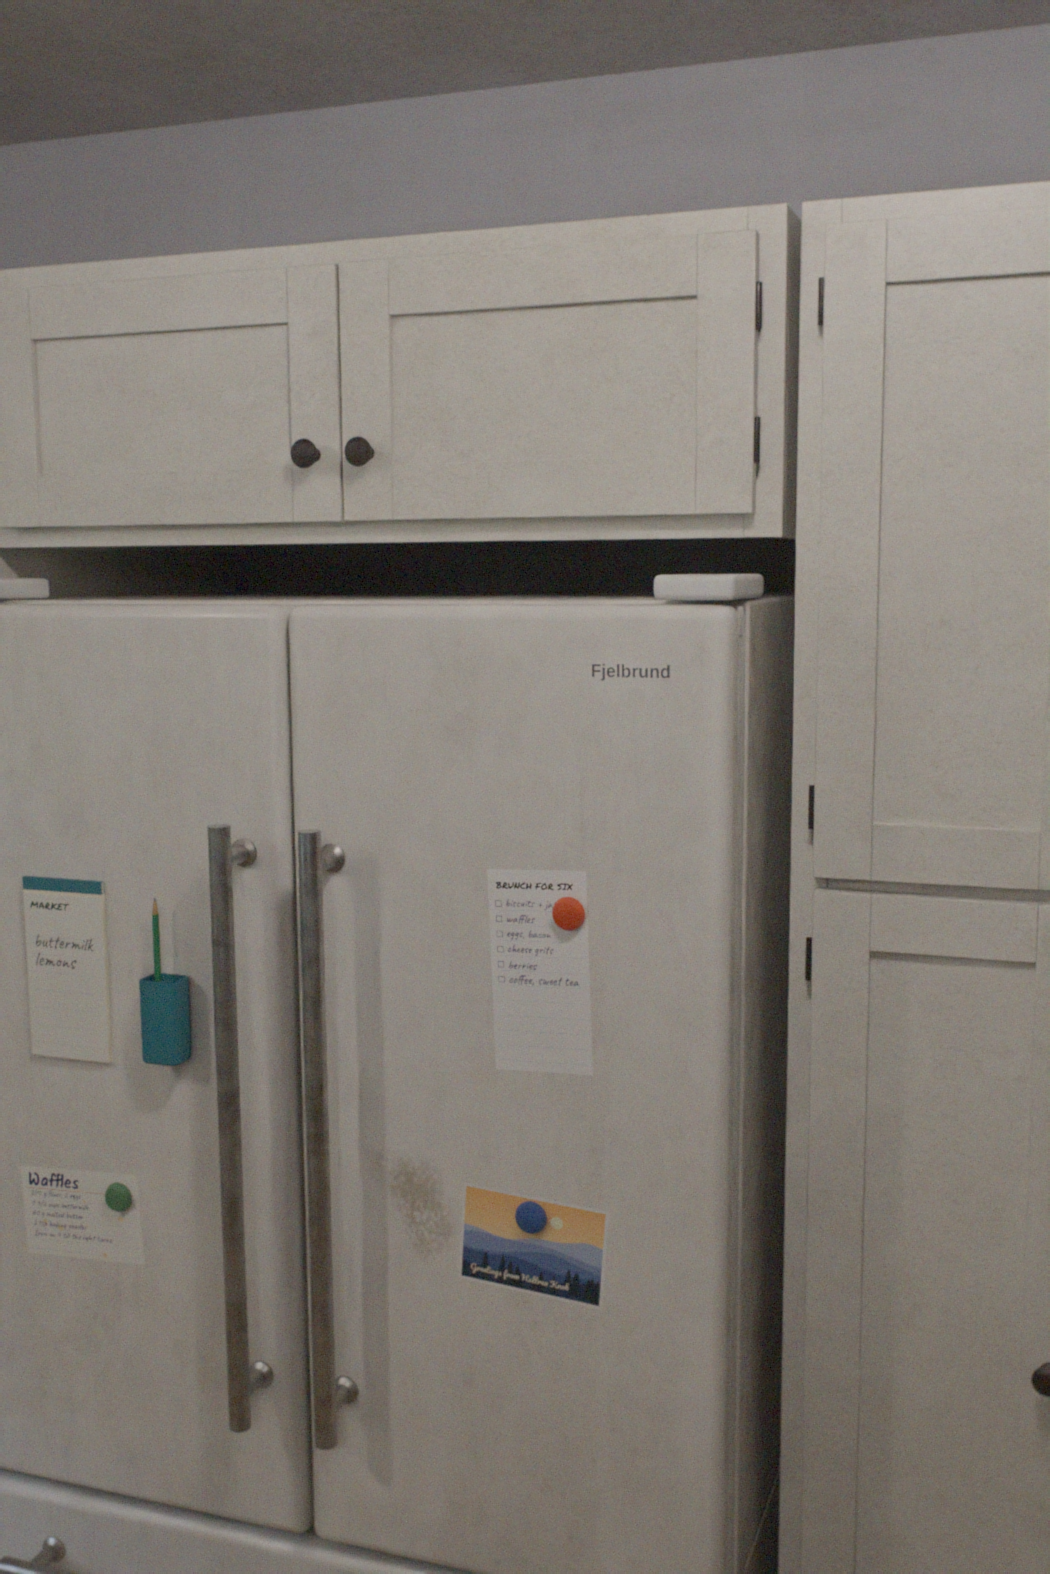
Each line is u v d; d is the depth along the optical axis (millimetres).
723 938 1449
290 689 1585
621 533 1593
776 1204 1750
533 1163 1542
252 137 2278
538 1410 1578
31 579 1784
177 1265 1702
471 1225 1574
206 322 1695
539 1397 1575
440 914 1539
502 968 1524
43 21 1877
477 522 1644
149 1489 1757
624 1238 1521
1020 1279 1548
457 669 1498
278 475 1691
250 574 2376
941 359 1456
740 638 1452
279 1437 1688
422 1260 1599
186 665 1597
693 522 1567
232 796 1600
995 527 1460
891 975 1550
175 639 1597
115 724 1635
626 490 1565
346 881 1569
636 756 1450
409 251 1628
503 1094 1543
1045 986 1494
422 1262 1600
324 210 2256
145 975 1665
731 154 2056
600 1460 1562
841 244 1464
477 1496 1615
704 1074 1470
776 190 2043
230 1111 1585
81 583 2017
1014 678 1473
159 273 1728
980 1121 1540
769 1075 1675
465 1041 1549
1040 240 1407
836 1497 1635
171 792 1624
